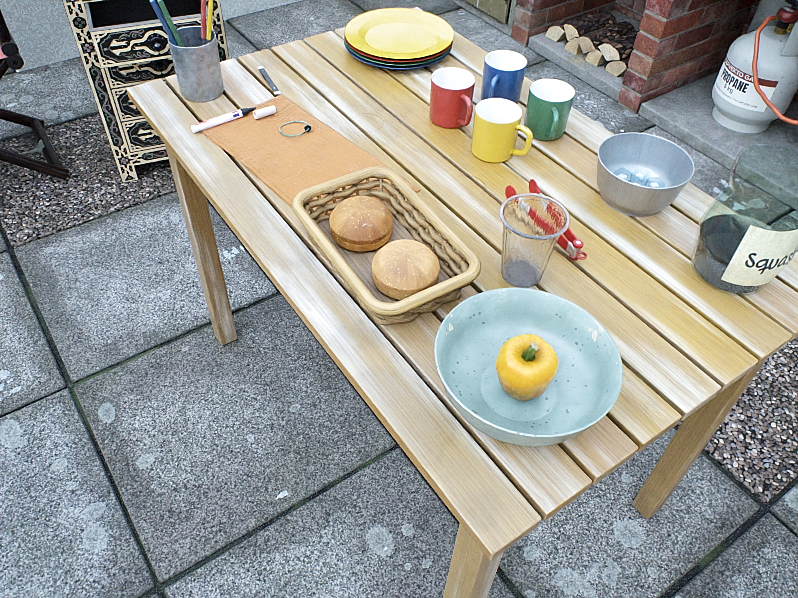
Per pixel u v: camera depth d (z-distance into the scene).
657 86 2.636
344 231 0.973
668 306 0.954
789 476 1.603
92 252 2.050
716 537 1.496
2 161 2.345
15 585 1.380
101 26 1.923
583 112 2.675
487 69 1.252
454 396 0.747
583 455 0.788
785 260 0.911
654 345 0.905
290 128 1.226
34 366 1.754
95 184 2.274
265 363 1.785
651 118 2.626
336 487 1.548
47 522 1.472
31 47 2.737
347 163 1.159
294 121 1.237
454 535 1.479
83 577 1.395
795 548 1.482
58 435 1.618
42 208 2.182
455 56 1.434
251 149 1.178
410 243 0.943
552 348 0.794
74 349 1.797
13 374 1.735
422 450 0.786
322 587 1.395
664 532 1.500
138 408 1.679
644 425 0.818
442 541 1.469
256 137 1.203
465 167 1.164
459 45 1.466
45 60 2.799
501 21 3.055
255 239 1.023
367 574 1.416
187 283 1.974
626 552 1.467
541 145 1.216
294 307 0.947
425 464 0.773
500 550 0.713
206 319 1.882
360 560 1.436
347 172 1.139
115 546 1.441
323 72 1.370
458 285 0.895
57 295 1.926
